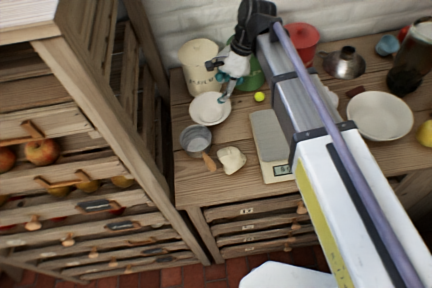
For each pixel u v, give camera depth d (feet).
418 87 3.050
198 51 2.942
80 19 1.430
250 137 2.945
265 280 1.570
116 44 2.987
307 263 5.020
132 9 2.776
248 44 2.310
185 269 5.182
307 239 4.463
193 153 2.759
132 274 5.234
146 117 2.953
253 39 2.005
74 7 1.386
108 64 2.078
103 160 2.025
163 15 3.059
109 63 2.102
